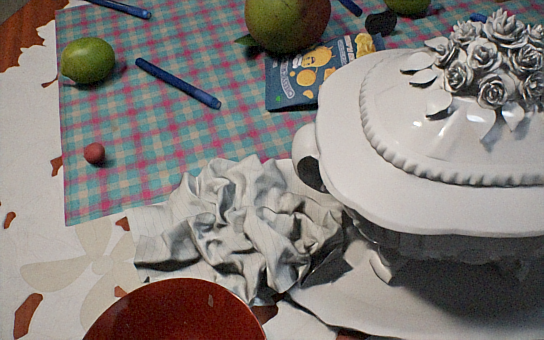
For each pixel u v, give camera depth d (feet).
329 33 2.268
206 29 2.351
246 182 1.589
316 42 2.225
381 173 1.100
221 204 1.554
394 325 1.350
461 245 1.179
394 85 1.159
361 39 2.013
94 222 1.691
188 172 1.800
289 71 2.033
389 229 1.063
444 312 1.393
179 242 1.523
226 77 2.121
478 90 1.037
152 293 1.260
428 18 2.291
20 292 1.541
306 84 1.931
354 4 2.314
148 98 2.069
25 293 1.538
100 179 1.807
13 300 1.526
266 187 1.622
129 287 1.528
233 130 1.919
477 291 1.427
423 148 1.061
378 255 1.457
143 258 1.518
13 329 1.469
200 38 2.309
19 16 2.541
